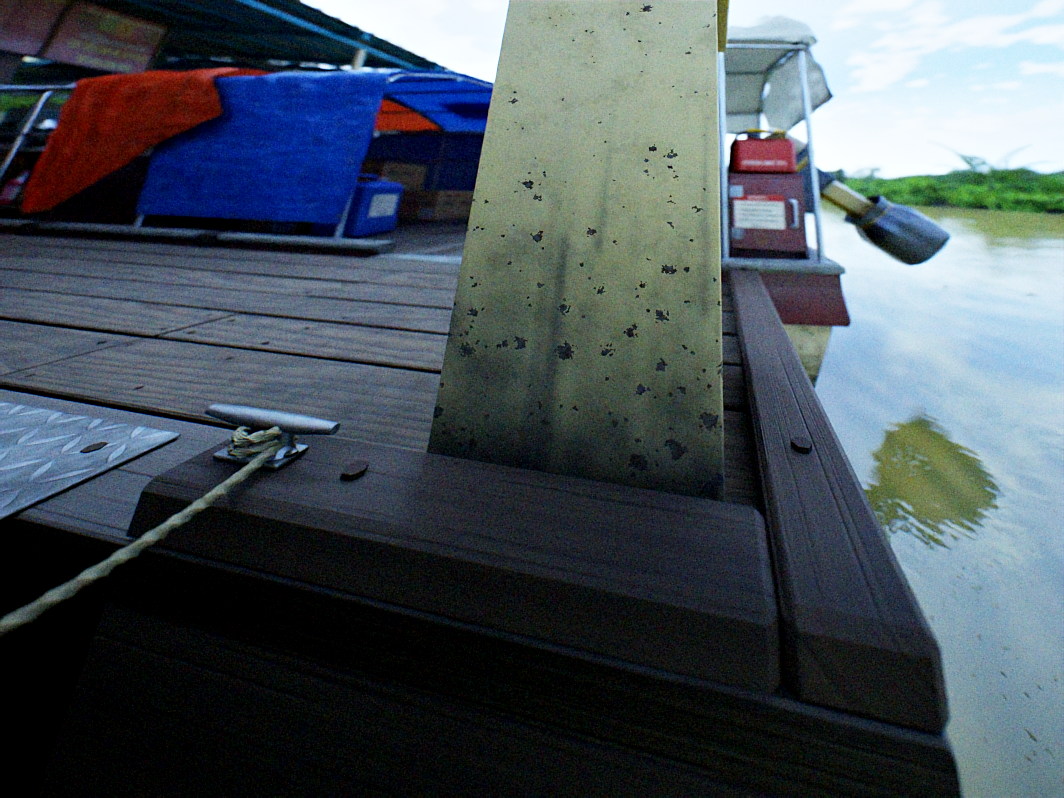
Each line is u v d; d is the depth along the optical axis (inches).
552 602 8.92
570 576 9.07
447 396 14.28
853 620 8.21
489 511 10.63
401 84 99.29
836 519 10.69
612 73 17.39
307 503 10.74
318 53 207.81
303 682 9.35
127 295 33.47
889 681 7.71
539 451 13.23
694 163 15.47
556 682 8.54
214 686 9.63
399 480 11.65
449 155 137.36
